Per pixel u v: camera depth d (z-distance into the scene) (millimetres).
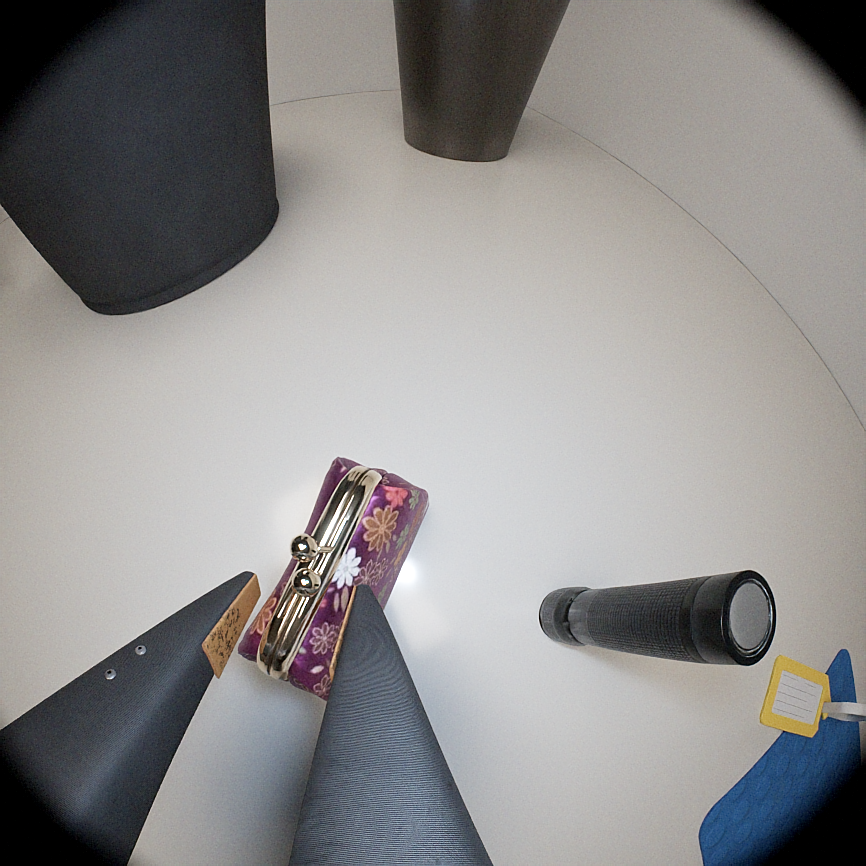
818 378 340
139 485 188
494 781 141
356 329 259
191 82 128
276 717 146
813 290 339
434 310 276
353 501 110
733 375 299
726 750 146
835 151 202
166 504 186
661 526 218
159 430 206
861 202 207
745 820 112
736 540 219
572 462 231
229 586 102
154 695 55
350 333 257
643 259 364
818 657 175
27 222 130
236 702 146
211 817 109
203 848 96
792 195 300
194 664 71
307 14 370
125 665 59
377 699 68
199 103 144
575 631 147
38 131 81
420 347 258
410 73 315
